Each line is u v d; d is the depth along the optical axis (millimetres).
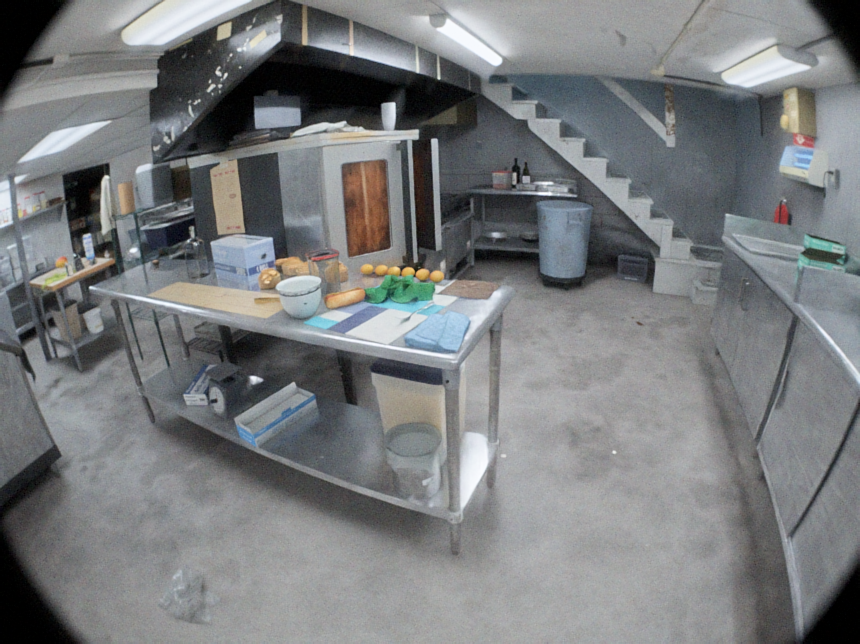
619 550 1473
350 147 1949
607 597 1270
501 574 1443
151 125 1767
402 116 4374
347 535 1649
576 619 1204
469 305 1520
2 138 1203
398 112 4369
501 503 1805
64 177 5160
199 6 1027
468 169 5266
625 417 2311
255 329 1460
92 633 901
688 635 1016
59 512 1460
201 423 1951
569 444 2147
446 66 3062
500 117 4878
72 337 2800
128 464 1936
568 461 2026
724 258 2612
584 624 1177
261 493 1859
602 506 1718
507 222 5321
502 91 3941
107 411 2403
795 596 852
